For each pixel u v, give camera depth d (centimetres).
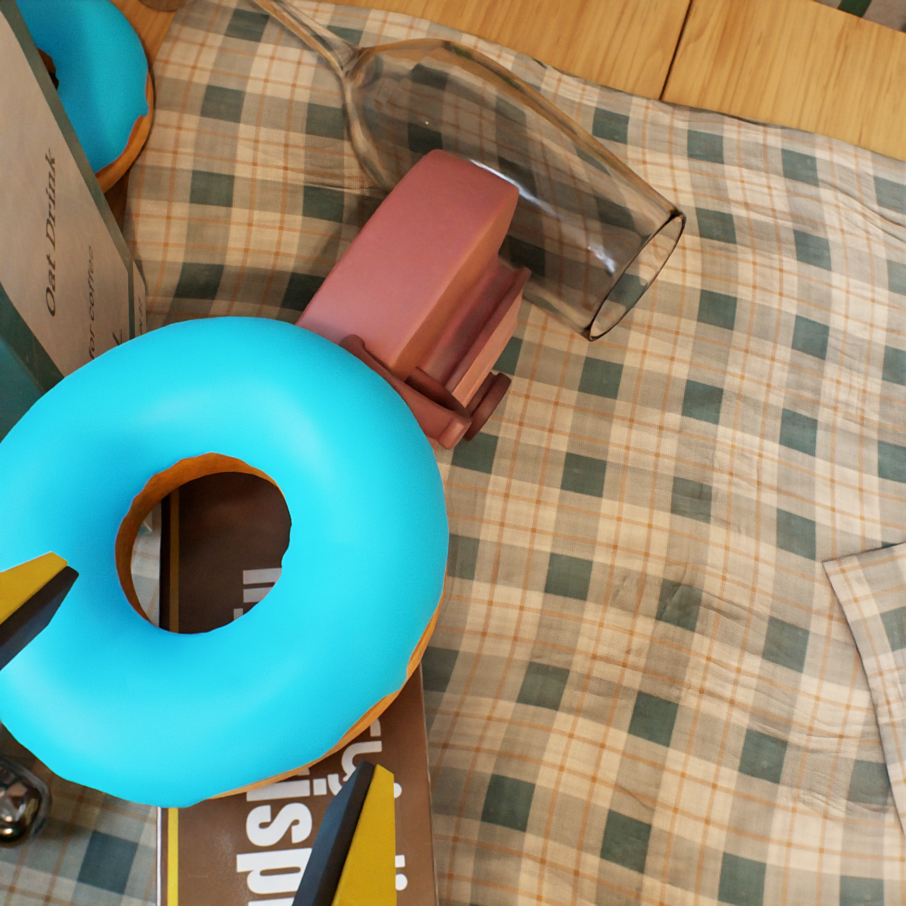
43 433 22.3
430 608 22.3
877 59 49.0
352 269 28.4
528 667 38.2
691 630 39.3
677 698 38.4
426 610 22.2
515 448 40.8
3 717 21.4
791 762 38.1
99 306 33.1
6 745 35.3
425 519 22.4
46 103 29.4
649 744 37.8
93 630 21.5
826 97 48.0
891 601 40.3
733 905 36.4
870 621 39.8
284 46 45.3
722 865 36.7
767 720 38.5
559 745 37.4
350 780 14.8
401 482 22.4
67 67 40.3
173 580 25.0
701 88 47.3
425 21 46.6
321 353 23.5
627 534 40.2
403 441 22.9
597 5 48.1
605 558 39.8
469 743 37.1
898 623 40.0
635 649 38.8
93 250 33.1
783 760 38.1
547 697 37.9
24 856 34.3
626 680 38.4
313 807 23.5
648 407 42.0
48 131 29.3
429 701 37.4
